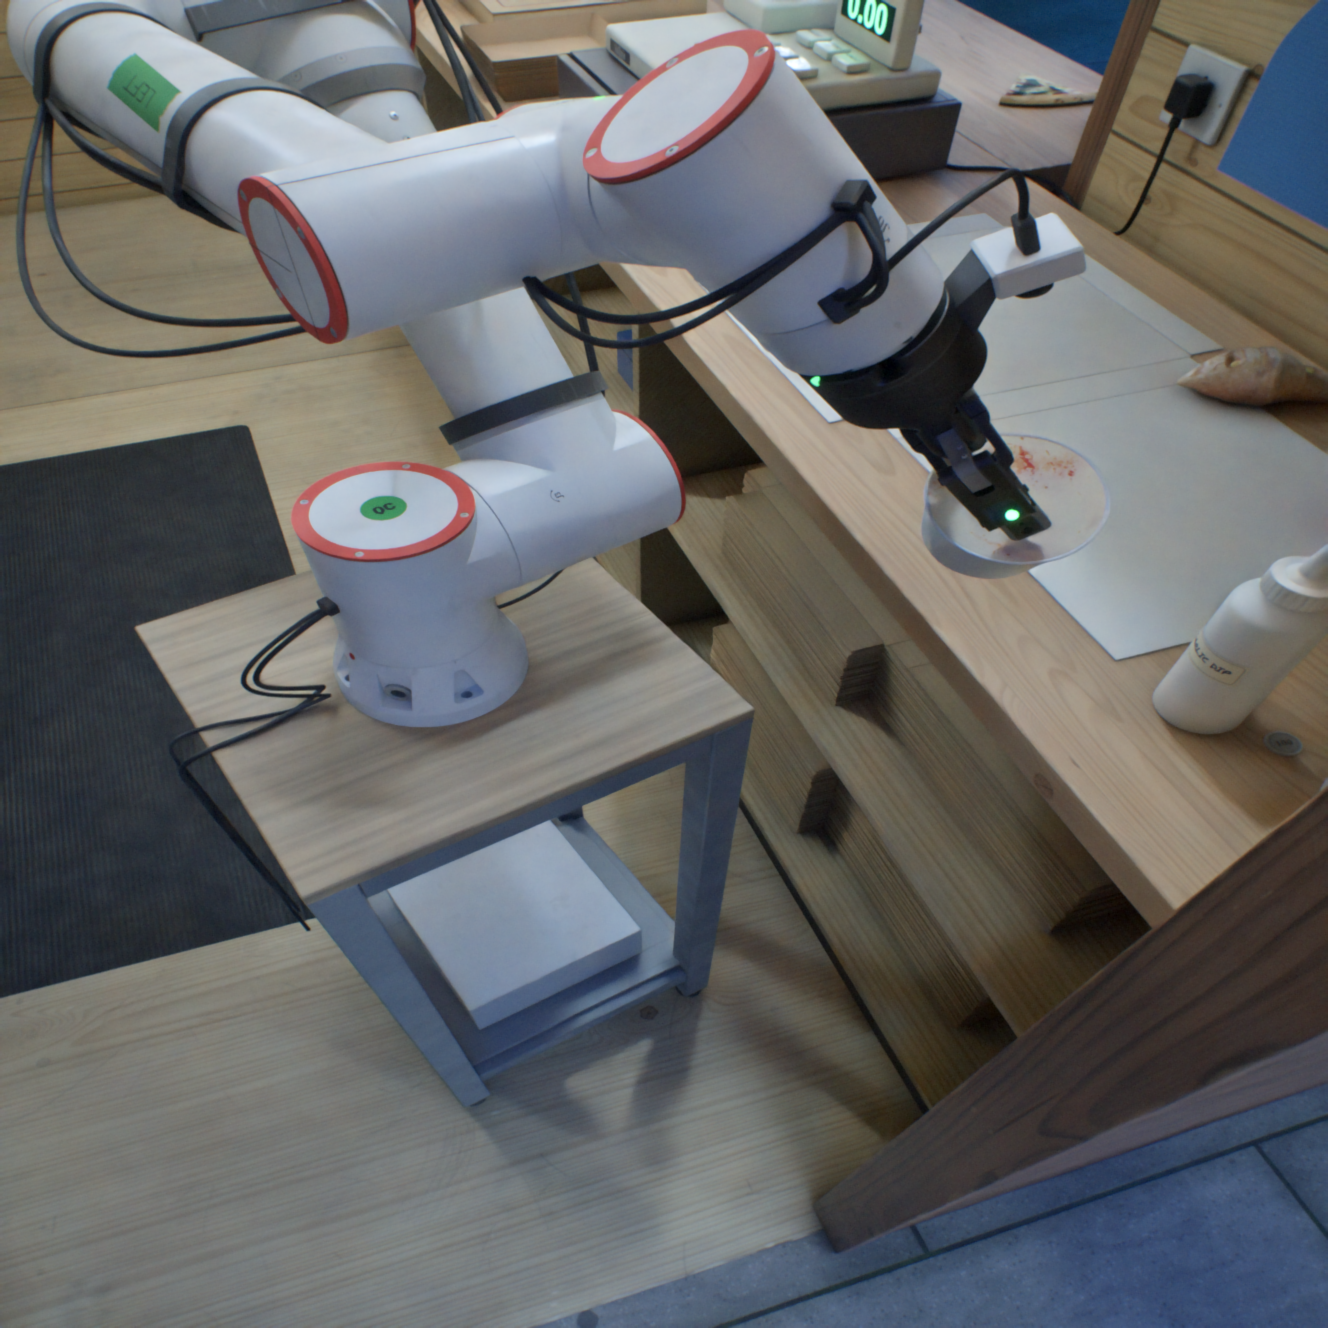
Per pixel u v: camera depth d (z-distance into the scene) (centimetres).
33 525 226.4
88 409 255.1
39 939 162.2
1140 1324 127.9
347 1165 140.5
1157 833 69.4
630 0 168.3
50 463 240.7
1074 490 59.9
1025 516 53.5
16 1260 133.2
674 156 37.6
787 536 130.9
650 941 146.3
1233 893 39.2
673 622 188.9
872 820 117.9
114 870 170.1
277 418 252.1
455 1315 128.9
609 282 193.3
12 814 177.4
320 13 67.2
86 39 56.8
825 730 125.4
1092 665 79.1
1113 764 73.1
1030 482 60.1
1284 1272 131.5
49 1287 131.2
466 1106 143.0
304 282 44.7
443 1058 121.2
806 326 45.0
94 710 192.3
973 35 167.6
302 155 44.7
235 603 95.3
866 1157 140.7
